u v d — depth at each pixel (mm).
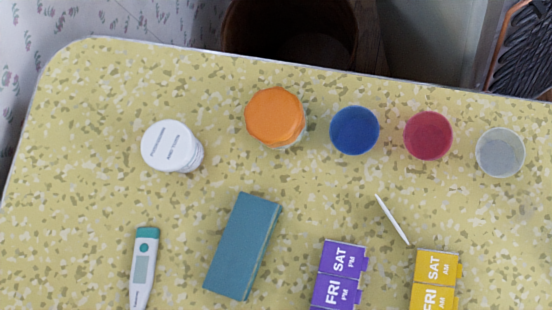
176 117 793
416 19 931
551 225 772
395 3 1003
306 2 1449
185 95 800
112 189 772
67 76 803
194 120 793
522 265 761
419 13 891
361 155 787
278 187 776
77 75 803
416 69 1170
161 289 747
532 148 793
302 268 755
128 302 743
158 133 721
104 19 988
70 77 802
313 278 753
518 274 758
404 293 751
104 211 766
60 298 743
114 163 779
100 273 750
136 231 752
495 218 773
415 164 786
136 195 771
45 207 766
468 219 772
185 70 807
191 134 725
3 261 751
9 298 742
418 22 930
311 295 749
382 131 794
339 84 807
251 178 778
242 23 1377
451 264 736
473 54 822
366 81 808
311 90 804
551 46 992
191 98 799
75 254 754
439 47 898
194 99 799
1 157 803
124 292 746
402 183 780
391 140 792
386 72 1567
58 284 746
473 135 795
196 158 755
